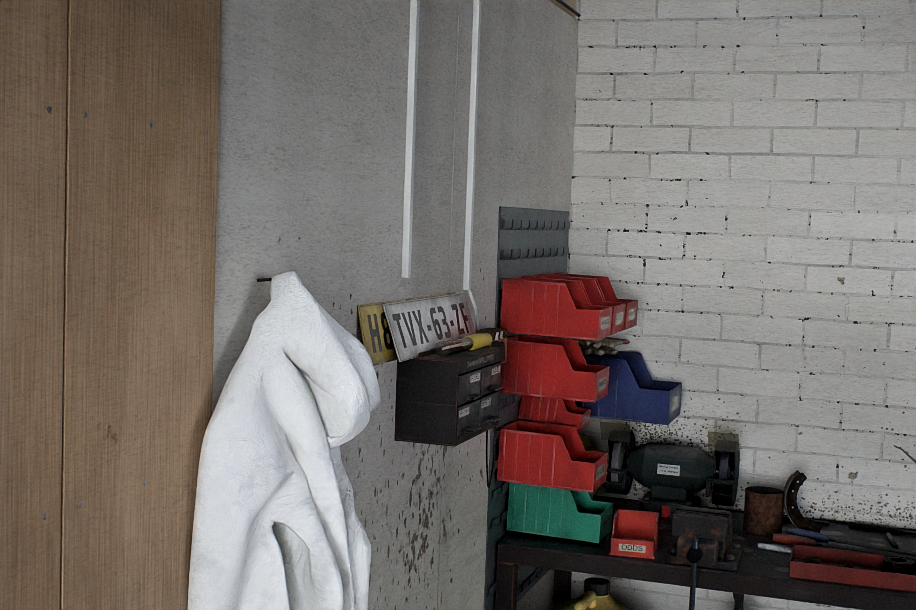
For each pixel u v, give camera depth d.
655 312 3.532
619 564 2.947
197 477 1.654
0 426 1.288
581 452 3.082
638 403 3.302
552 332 2.913
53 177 1.346
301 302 1.750
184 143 1.593
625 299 3.337
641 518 3.107
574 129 3.579
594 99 3.555
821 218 3.367
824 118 3.350
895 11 3.275
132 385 1.513
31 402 1.333
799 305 3.400
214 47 1.649
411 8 2.317
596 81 3.550
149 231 1.529
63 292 1.375
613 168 3.548
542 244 3.307
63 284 1.374
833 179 3.351
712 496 3.280
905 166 3.289
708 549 2.794
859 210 3.334
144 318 1.529
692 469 3.302
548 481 2.964
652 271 3.528
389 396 2.332
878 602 2.756
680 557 2.816
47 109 1.330
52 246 1.352
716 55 3.435
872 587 2.774
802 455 3.420
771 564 2.934
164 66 1.539
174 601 1.635
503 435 2.995
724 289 3.464
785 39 3.371
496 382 2.556
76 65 1.373
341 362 1.718
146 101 1.506
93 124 1.409
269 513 1.723
